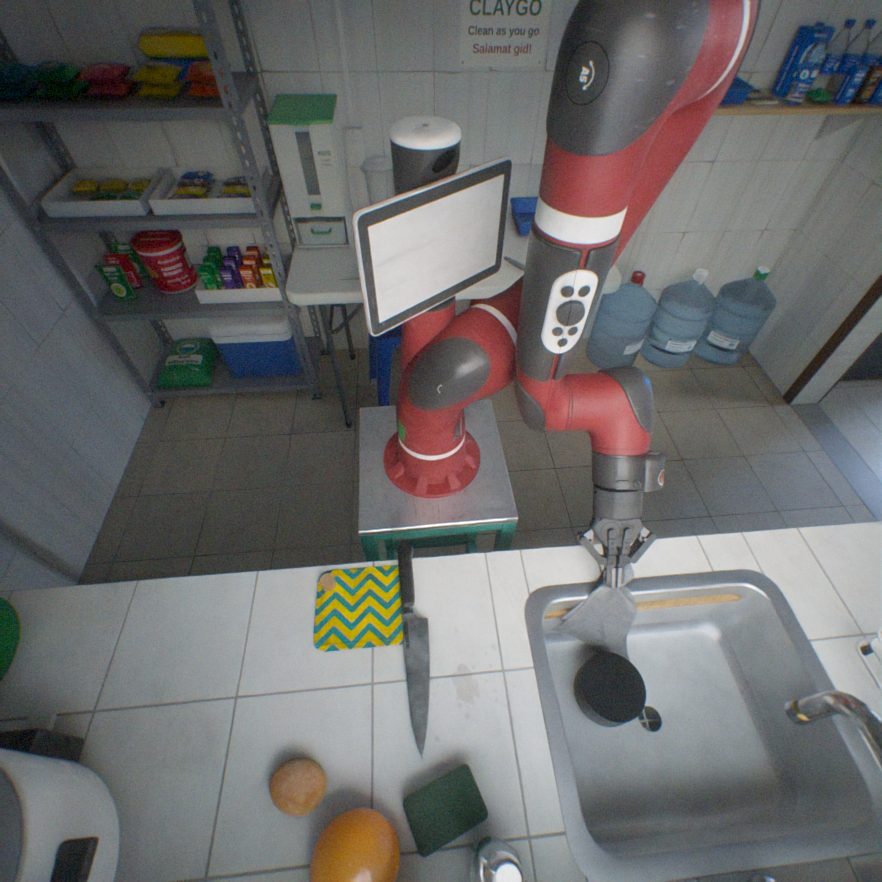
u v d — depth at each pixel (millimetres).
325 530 1866
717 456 2144
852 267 1984
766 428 2259
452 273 659
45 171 1681
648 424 677
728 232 2233
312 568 808
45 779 496
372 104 1703
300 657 718
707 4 348
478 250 668
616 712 762
